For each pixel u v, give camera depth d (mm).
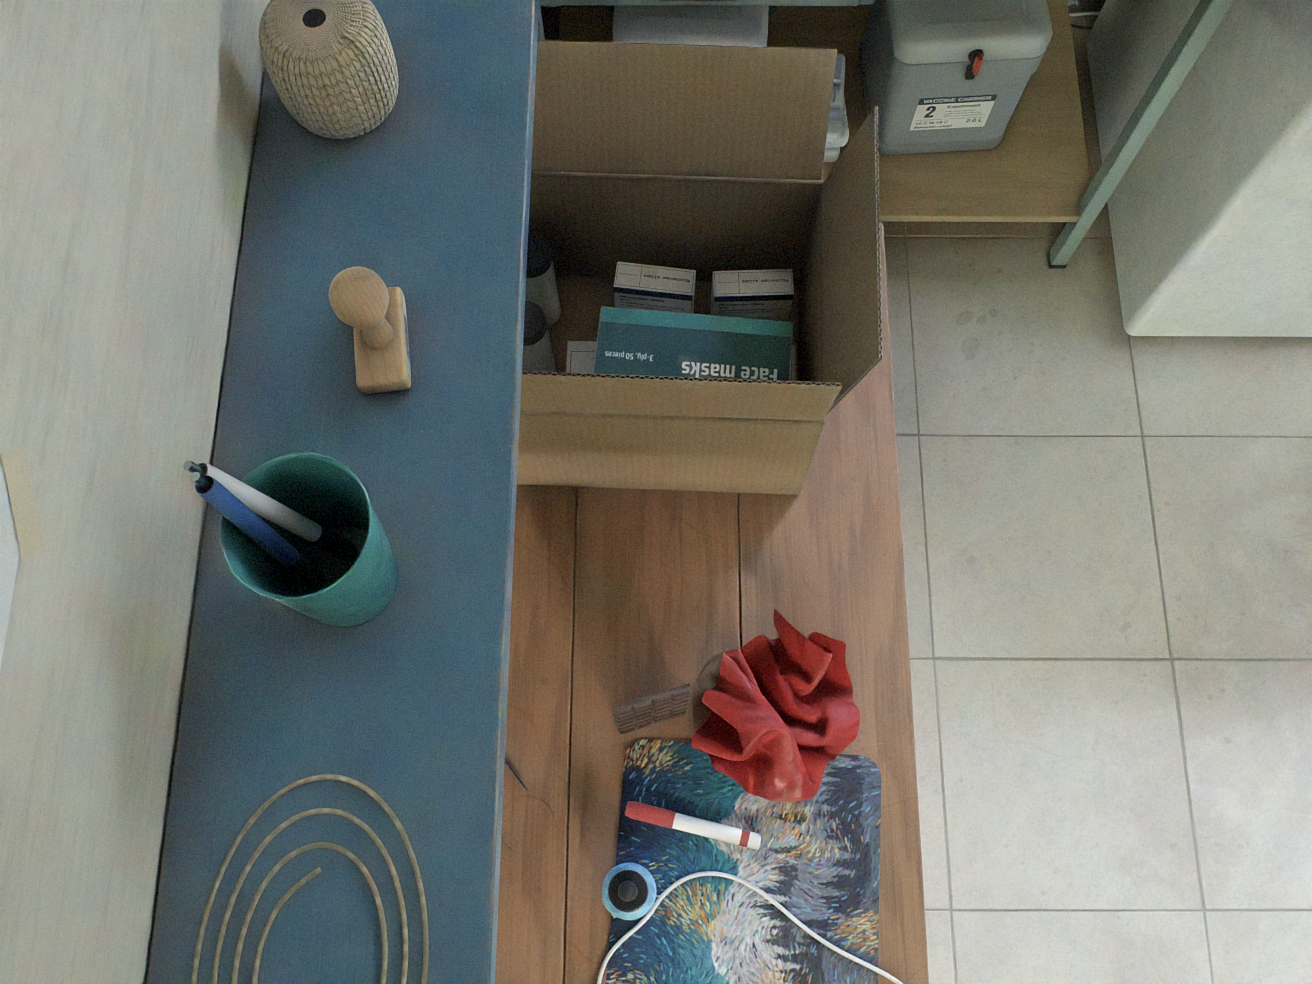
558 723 1131
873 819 1101
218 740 611
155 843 590
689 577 1176
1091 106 2273
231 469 658
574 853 1094
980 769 1884
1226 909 1820
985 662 1938
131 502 563
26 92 468
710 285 1272
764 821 1101
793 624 1161
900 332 2124
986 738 1899
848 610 1165
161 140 594
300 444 662
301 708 616
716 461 1115
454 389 672
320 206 710
